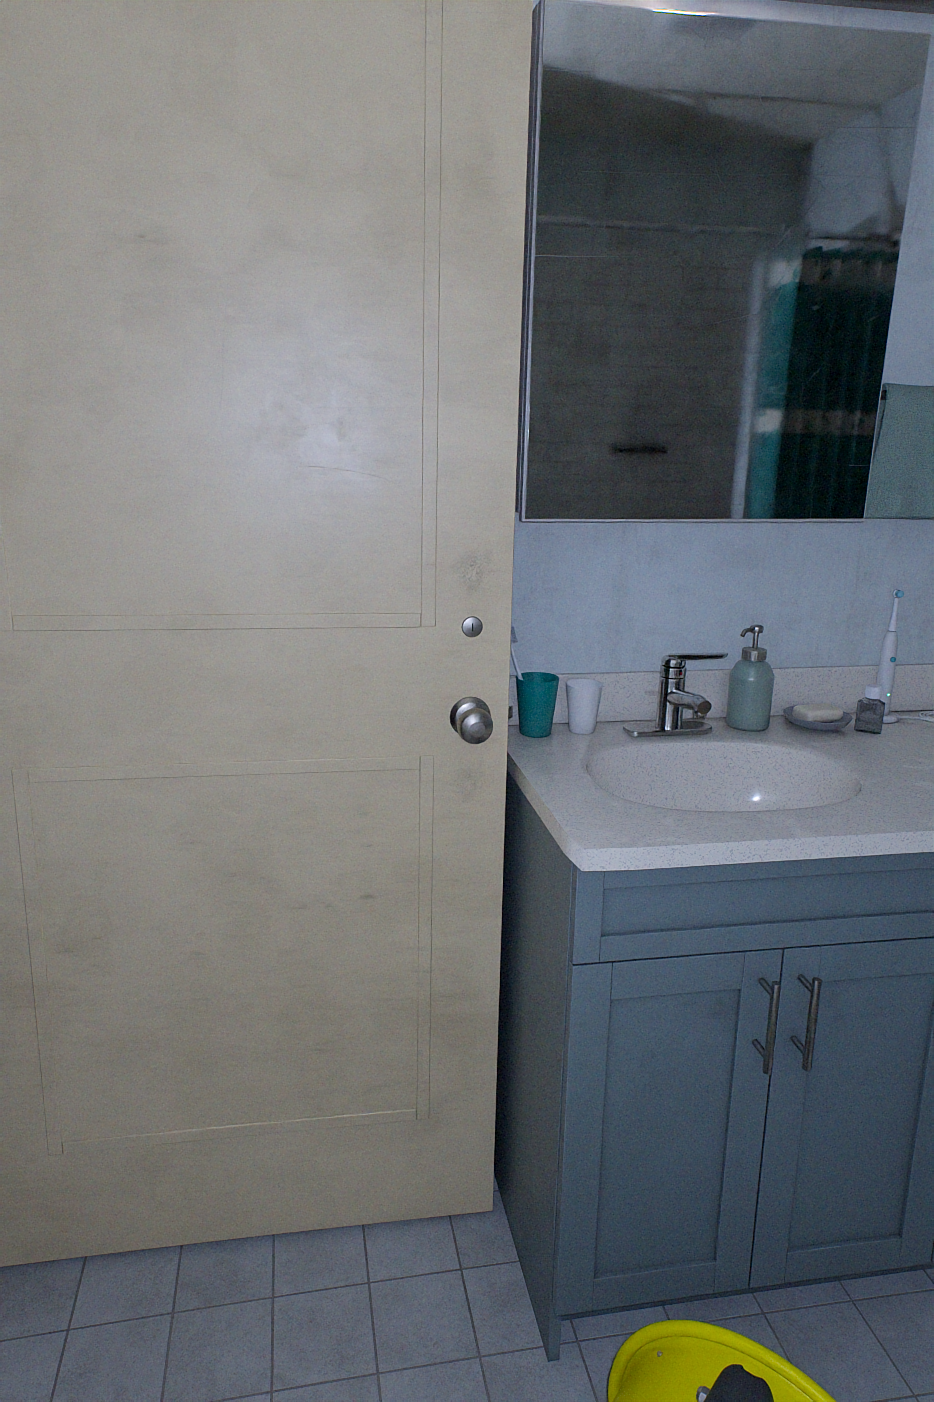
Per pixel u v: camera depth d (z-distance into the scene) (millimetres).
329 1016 1541
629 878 1231
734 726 1679
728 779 1626
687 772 1619
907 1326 1509
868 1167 1437
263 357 1276
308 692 1401
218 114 1199
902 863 1301
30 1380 1400
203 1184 1585
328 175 1233
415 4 1201
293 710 1404
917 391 1595
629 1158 1353
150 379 1263
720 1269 1424
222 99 1196
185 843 1432
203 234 1229
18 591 1306
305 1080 1564
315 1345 1452
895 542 1743
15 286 1214
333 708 1412
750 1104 1358
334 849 1470
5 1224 1548
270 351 1276
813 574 1729
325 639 1385
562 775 1435
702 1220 1405
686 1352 1052
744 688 1653
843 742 1621
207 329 1258
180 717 1382
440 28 1208
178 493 1304
